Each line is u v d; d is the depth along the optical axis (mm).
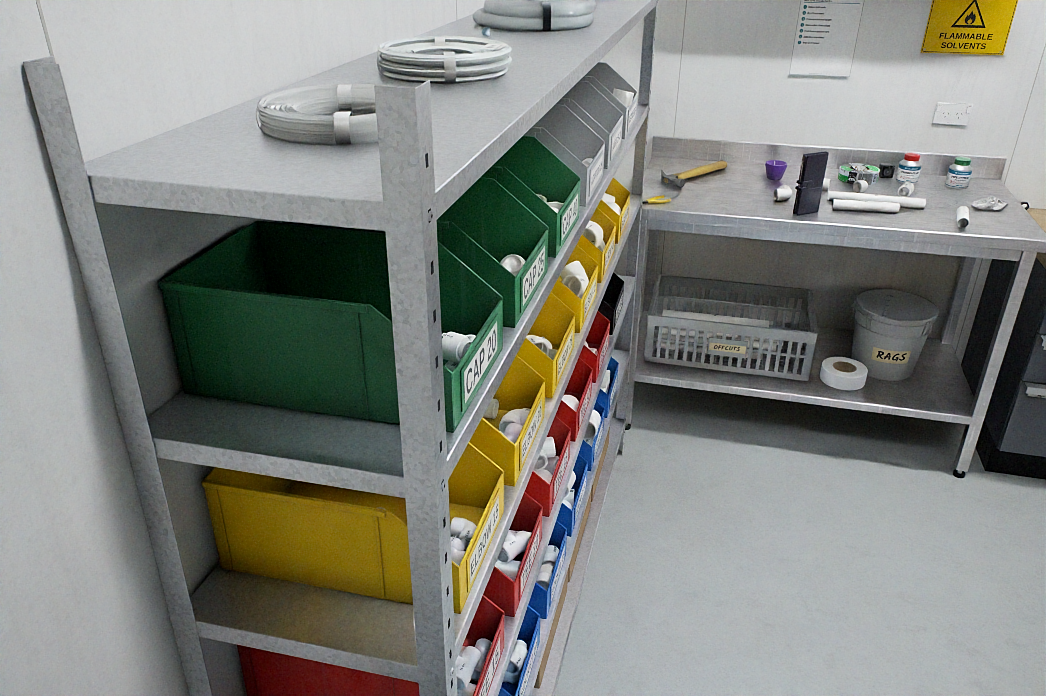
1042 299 2682
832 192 2837
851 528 2735
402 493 891
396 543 1055
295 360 961
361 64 1347
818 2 2967
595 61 1515
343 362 946
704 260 3503
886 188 2979
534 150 1563
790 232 2734
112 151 885
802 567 2573
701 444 3148
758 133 3221
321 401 980
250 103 1085
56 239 826
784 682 2196
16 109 764
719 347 3081
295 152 880
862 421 3297
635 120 2312
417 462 862
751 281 3495
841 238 2704
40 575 861
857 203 2744
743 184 3017
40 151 795
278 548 1112
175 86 970
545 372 1535
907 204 2777
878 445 3153
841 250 3347
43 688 886
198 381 1012
